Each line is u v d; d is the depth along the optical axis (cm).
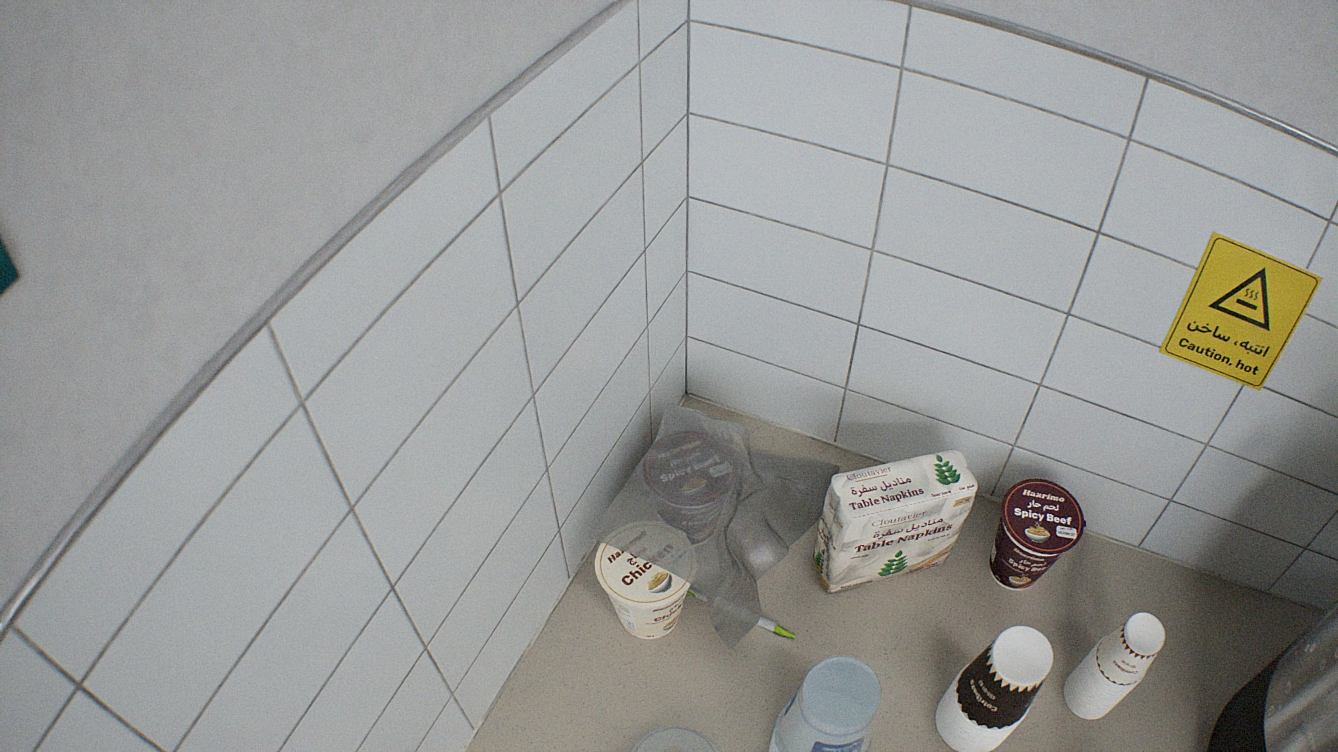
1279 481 78.2
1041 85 64.7
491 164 55.1
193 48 30.9
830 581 90.5
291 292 41.4
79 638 32.6
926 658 87.2
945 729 79.7
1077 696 80.3
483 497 69.2
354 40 40.1
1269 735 62.6
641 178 77.9
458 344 58.7
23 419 28.1
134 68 28.4
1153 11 56.0
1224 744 71.0
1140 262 71.1
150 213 32.0
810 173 81.5
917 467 85.5
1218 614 88.0
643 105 73.0
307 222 41.9
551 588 89.8
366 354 49.4
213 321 37.7
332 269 44.1
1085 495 93.4
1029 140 68.7
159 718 39.0
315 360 45.1
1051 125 66.7
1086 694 78.6
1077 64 61.8
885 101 72.6
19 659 29.0
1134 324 75.7
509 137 55.9
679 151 84.0
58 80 25.1
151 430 35.0
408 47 44.2
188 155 32.9
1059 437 89.5
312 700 53.4
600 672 86.8
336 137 41.6
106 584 33.9
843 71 72.4
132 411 34.1
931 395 94.0
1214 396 76.1
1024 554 85.4
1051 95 64.9
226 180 35.6
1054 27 61.2
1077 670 81.1
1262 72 54.2
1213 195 63.0
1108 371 80.7
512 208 59.4
